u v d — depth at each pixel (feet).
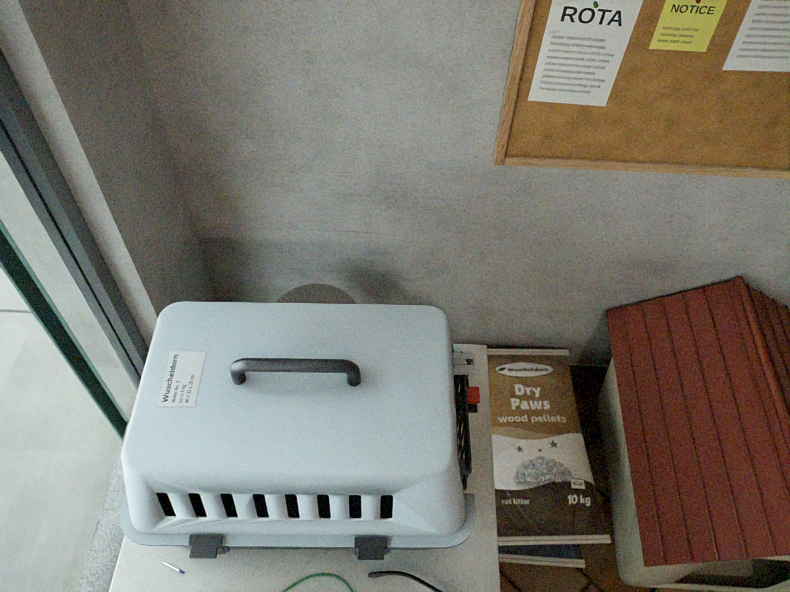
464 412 2.956
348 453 2.620
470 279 5.496
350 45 3.829
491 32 3.736
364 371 2.855
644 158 4.363
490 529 3.381
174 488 2.626
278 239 5.179
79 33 3.148
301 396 2.770
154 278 4.284
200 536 2.850
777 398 4.571
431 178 4.626
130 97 3.776
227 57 3.915
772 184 4.562
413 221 4.972
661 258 5.212
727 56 3.750
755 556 4.113
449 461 2.615
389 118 4.231
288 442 2.640
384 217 4.948
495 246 5.164
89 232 3.697
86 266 3.758
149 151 4.101
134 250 3.939
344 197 4.798
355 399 2.770
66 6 3.013
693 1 3.498
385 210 4.890
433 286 5.586
